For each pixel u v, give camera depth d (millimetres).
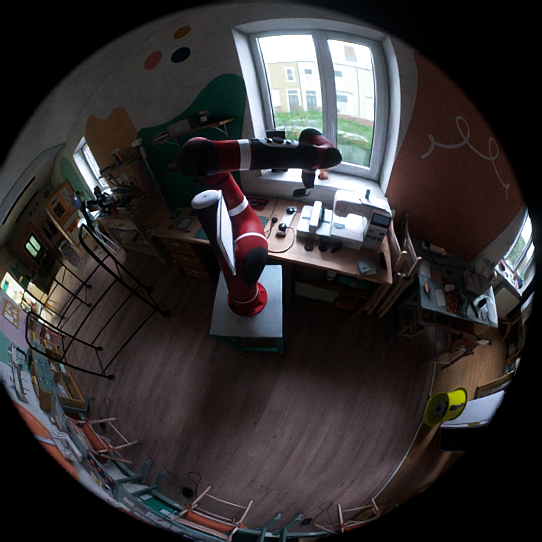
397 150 615
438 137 334
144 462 627
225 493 540
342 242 940
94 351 1530
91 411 972
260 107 855
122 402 1150
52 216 1949
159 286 1981
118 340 1613
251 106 762
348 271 878
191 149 315
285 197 1320
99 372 1352
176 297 1855
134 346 1558
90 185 2096
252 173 1228
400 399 878
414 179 691
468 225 569
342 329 1409
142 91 601
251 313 867
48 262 3538
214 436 995
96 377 1305
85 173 1844
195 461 808
